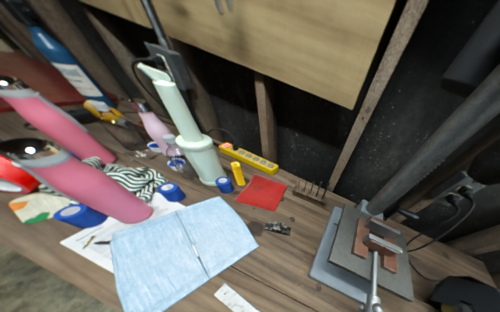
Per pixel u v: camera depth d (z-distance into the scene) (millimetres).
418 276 470
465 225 617
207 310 290
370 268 262
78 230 322
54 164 221
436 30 300
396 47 289
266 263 377
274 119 575
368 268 261
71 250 297
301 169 751
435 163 235
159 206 403
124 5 410
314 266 374
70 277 271
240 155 599
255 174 558
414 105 400
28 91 303
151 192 413
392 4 246
